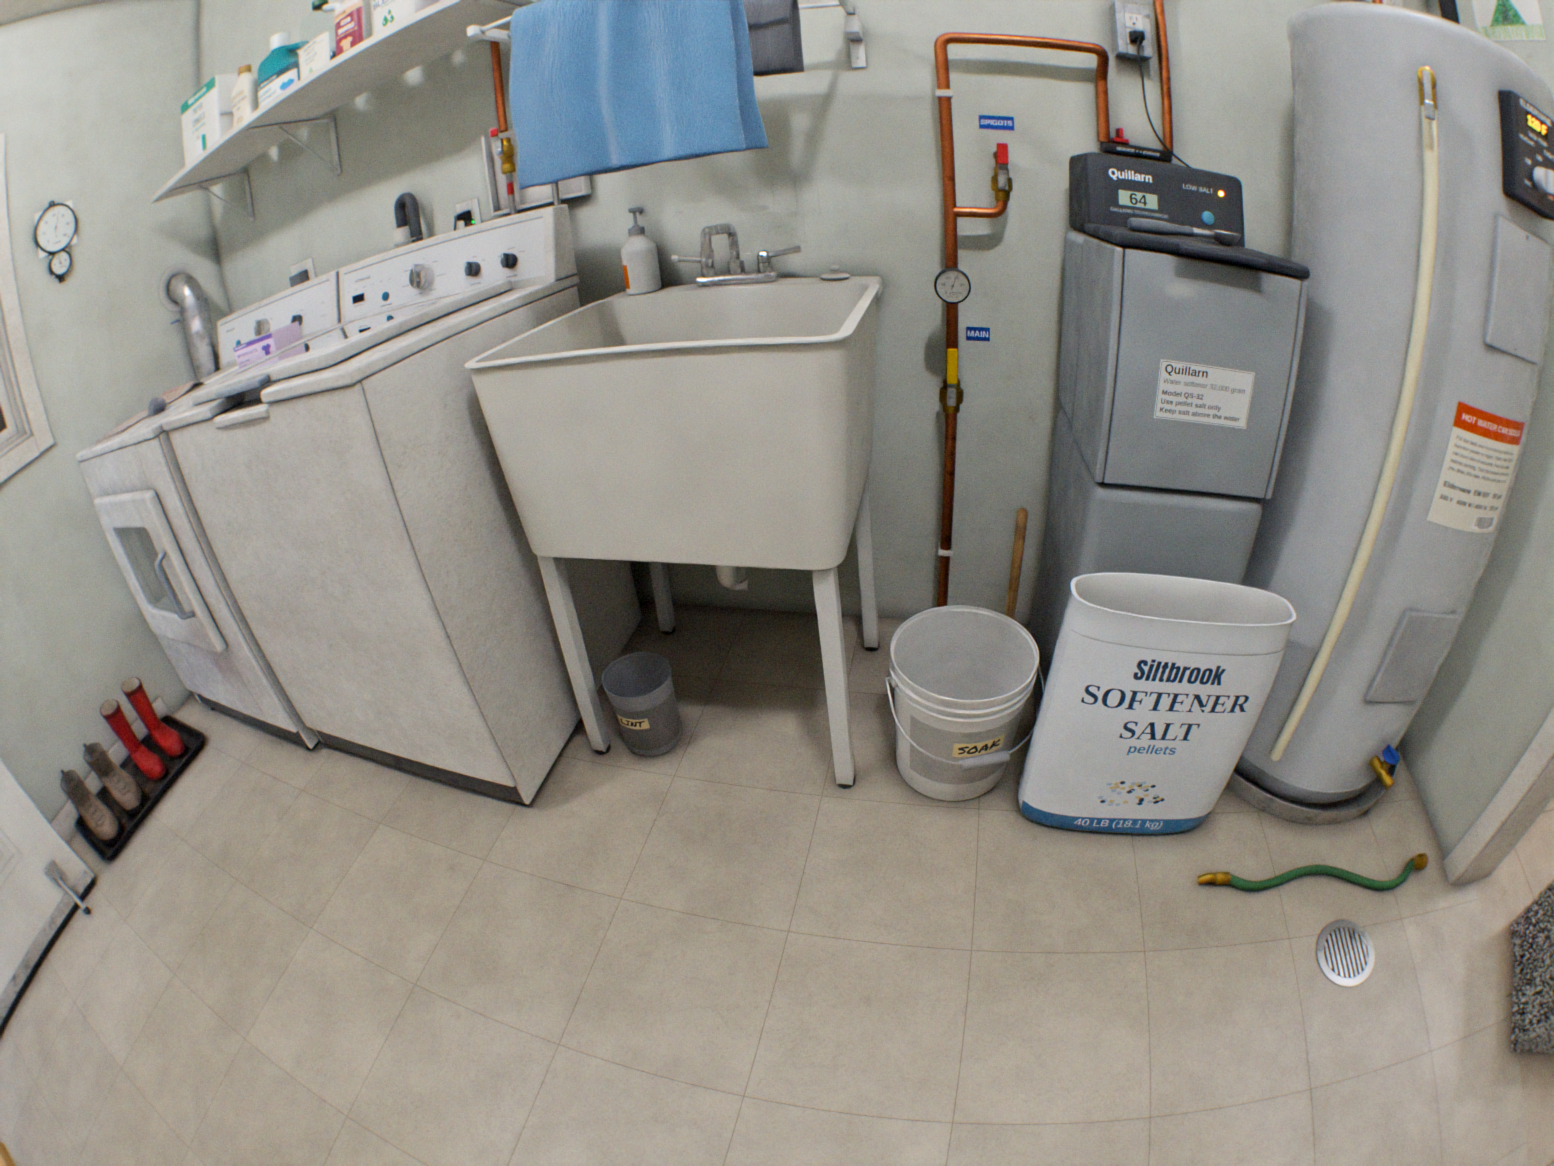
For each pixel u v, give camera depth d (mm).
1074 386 1077
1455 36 268
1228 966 805
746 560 1003
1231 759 934
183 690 1570
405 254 1245
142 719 1305
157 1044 639
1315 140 616
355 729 1256
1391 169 494
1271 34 711
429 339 883
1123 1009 797
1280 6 660
